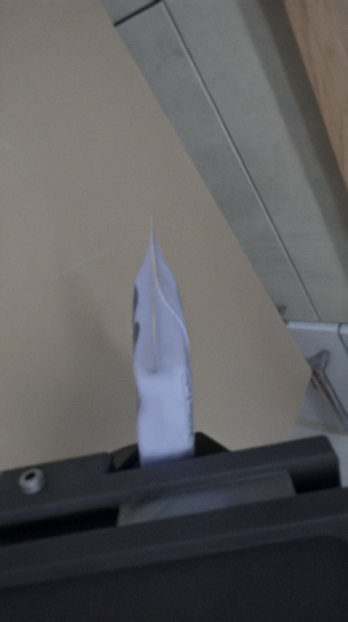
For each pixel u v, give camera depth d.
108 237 0.445
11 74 0.362
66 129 0.403
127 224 0.463
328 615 0.074
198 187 0.550
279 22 0.465
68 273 0.410
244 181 0.661
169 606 0.082
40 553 0.094
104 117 0.436
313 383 1.046
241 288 0.631
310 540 0.088
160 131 0.496
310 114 0.531
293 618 0.075
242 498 0.099
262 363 0.682
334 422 1.170
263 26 0.475
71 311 0.414
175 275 0.523
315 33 0.420
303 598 0.078
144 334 0.110
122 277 0.461
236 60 0.518
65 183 0.405
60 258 0.403
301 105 0.527
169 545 0.089
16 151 0.368
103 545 0.093
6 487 0.116
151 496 0.106
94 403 0.439
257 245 0.763
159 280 0.112
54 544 0.096
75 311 0.418
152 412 0.110
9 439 0.372
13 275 0.370
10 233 0.366
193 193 0.543
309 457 0.103
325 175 0.590
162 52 0.552
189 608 0.080
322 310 0.827
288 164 0.602
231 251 0.609
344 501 0.090
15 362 0.374
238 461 0.107
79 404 0.425
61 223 0.403
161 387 0.103
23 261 0.376
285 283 0.812
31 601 0.089
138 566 0.091
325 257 0.713
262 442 0.691
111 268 0.449
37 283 0.387
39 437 0.393
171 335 0.107
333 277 0.742
